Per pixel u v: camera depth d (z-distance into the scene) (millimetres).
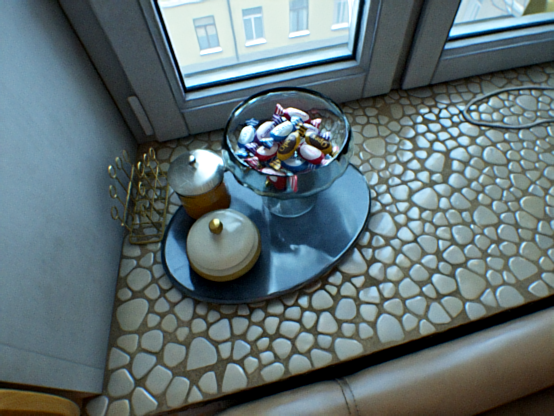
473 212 509
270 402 380
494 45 613
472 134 591
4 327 272
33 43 347
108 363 419
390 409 363
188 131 600
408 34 564
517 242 480
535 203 511
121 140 547
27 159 323
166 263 464
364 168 561
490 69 652
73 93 417
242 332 433
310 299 452
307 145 409
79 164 415
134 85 495
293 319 440
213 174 436
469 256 472
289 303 450
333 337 426
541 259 464
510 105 624
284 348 421
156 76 493
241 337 431
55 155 369
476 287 448
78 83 431
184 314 448
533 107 617
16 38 321
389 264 473
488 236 487
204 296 437
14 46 318
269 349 422
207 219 439
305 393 382
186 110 558
